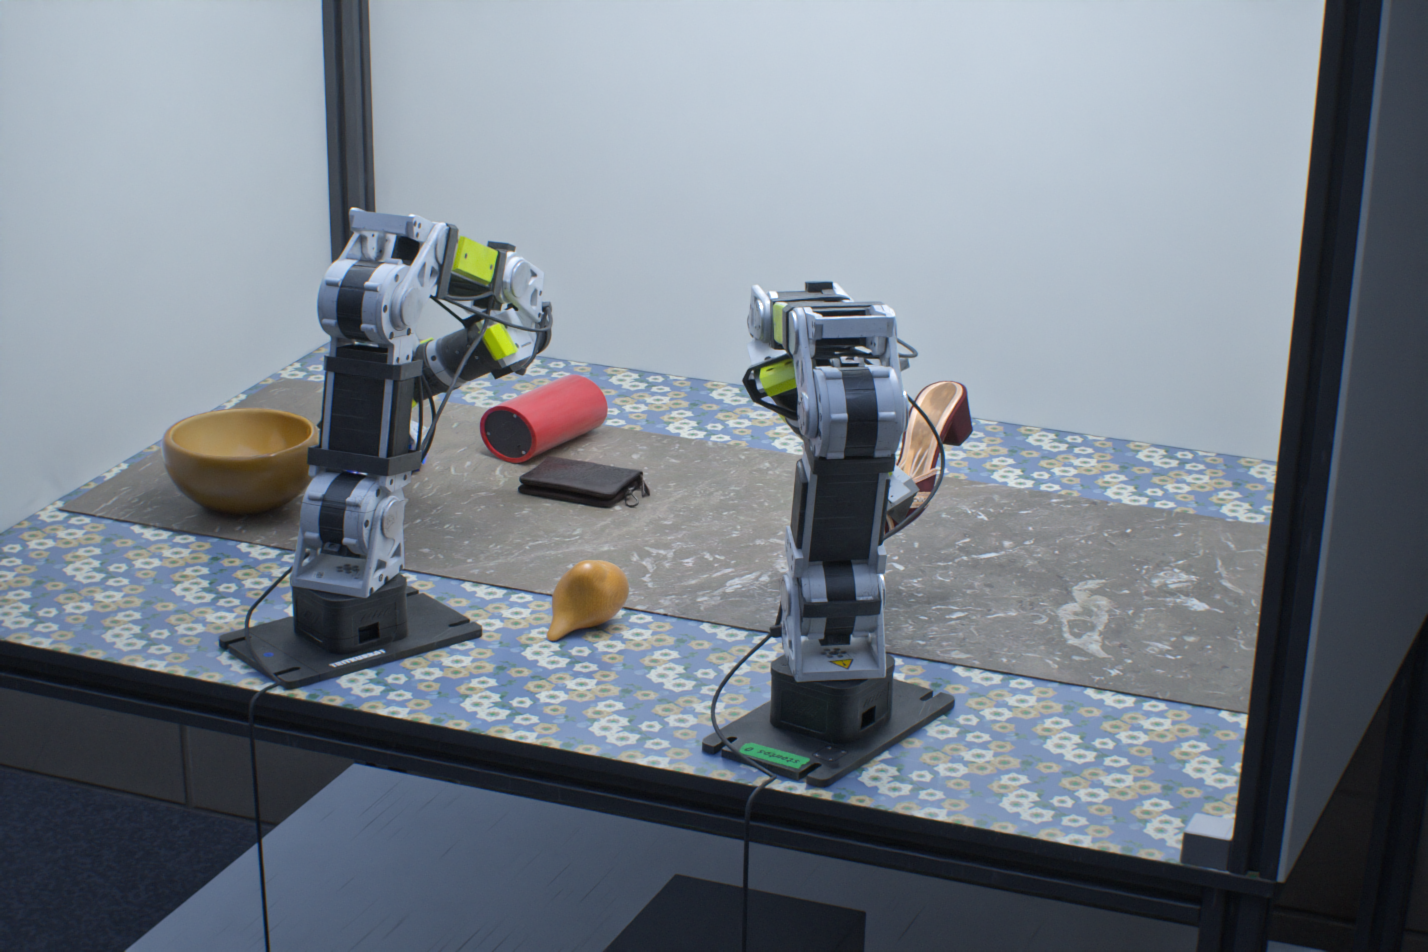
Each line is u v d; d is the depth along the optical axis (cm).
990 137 326.3
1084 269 328.8
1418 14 219.4
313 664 277.3
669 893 340.9
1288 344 323.5
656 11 335.0
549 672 278.4
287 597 293.7
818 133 333.9
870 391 245.7
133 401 326.5
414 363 276.7
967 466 328.0
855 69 328.9
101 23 305.9
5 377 303.1
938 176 330.7
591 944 348.3
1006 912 355.9
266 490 306.9
